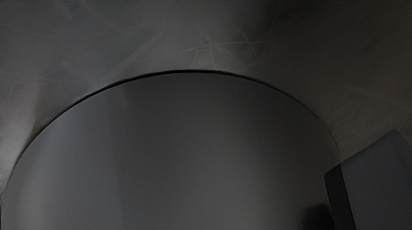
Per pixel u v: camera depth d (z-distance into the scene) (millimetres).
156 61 96
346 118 103
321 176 90
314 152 94
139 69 96
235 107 93
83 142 92
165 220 80
